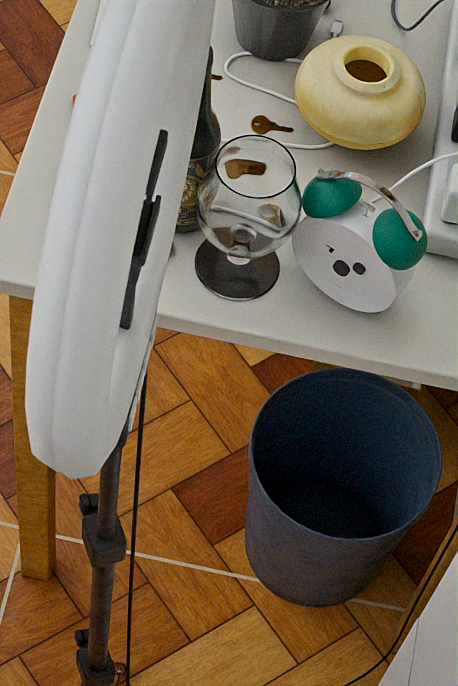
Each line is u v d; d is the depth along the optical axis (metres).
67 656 2.007
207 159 1.363
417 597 1.807
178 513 2.134
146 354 0.945
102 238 0.665
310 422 2.041
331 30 1.611
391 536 1.850
